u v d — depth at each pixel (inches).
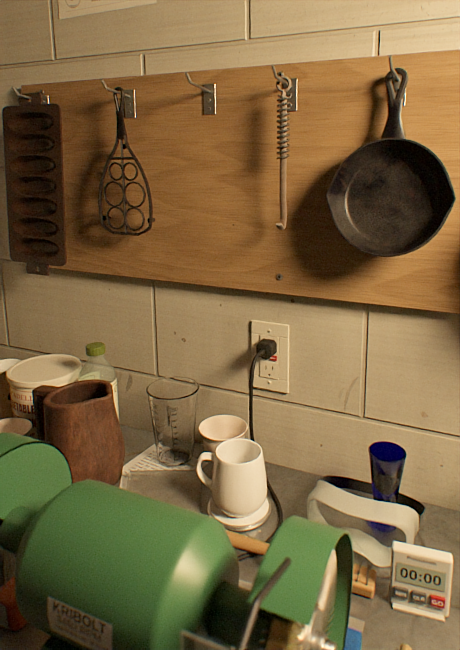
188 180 35.71
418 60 28.36
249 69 32.46
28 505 23.13
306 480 35.36
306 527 17.53
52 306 44.34
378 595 26.19
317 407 35.55
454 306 29.89
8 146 39.85
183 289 38.41
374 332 32.92
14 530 21.51
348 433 34.93
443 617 24.74
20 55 40.87
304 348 35.16
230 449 33.14
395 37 29.32
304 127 31.66
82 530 18.89
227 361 37.93
